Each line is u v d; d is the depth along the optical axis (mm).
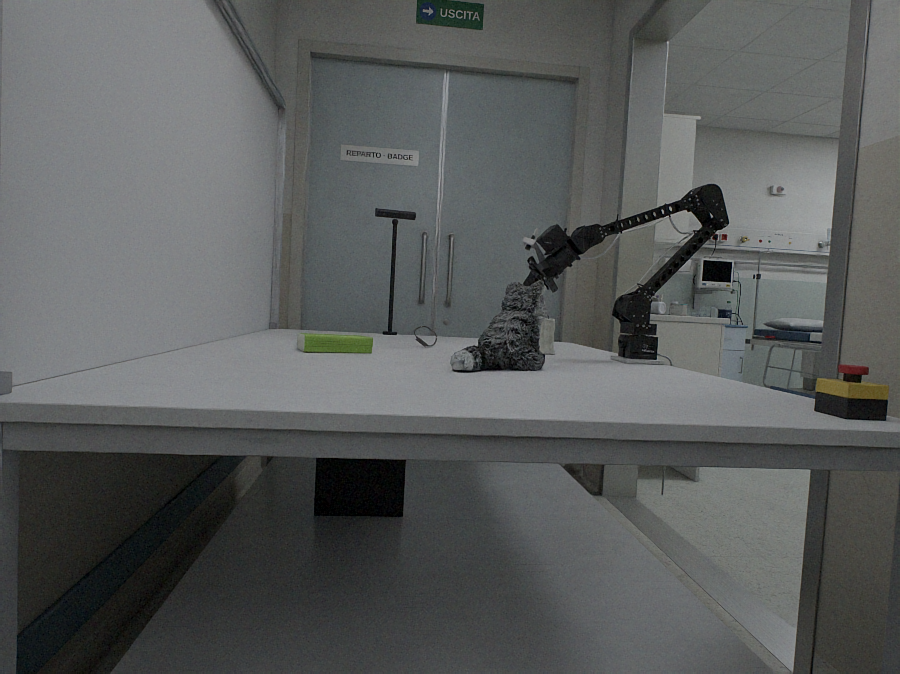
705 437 773
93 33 935
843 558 1335
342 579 1377
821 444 792
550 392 993
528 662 1093
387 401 817
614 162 2904
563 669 1078
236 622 1174
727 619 1736
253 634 1135
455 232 3054
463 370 1257
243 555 1475
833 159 5638
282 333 2160
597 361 1675
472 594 1339
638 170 2759
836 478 1367
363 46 2900
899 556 852
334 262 3001
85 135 926
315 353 1459
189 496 1881
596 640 1179
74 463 1213
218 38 1568
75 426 695
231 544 1536
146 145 1152
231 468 2368
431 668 1059
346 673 1032
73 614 1207
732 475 3346
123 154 1058
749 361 5669
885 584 1220
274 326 2397
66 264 890
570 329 3086
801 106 4848
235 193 1807
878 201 1285
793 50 3860
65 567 1198
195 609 1213
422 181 3022
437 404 815
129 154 1081
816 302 5704
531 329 1336
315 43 2876
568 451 764
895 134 1249
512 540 1663
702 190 1685
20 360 790
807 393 4812
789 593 1925
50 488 1131
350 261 3009
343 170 2979
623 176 2758
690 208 1729
